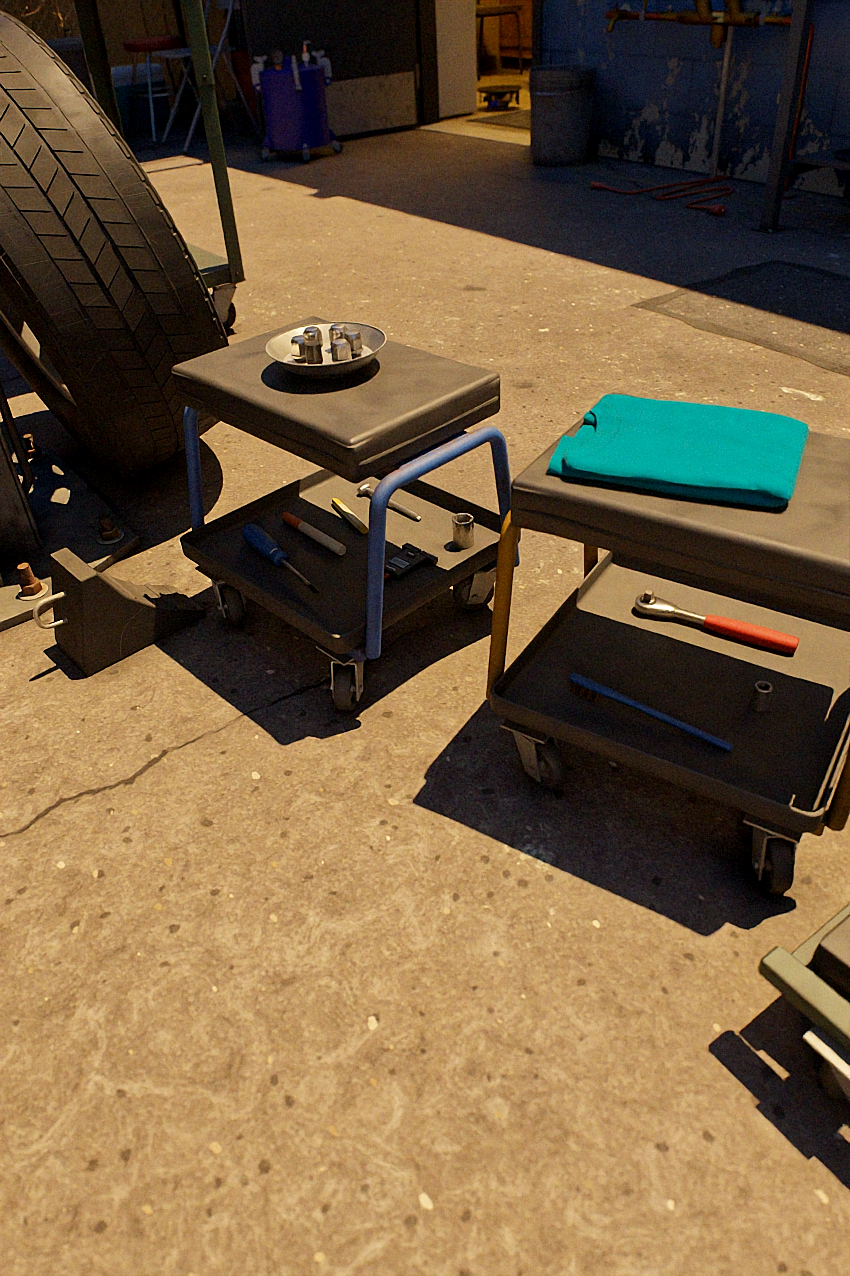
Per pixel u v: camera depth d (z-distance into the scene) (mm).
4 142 1188
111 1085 802
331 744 1135
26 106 1198
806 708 976
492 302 2461
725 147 3521
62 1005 867
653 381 1981
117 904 958
